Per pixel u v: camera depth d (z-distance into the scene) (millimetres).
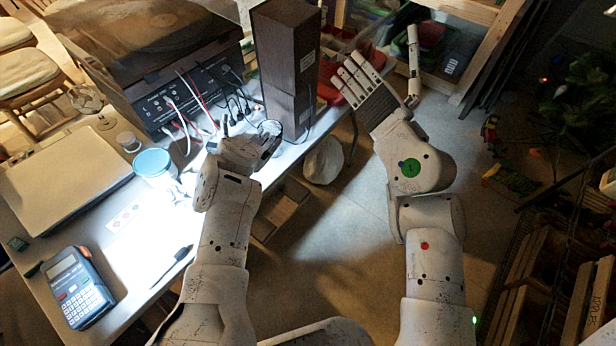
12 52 1682
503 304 1189
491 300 1244
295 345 1051
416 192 377
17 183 786
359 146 1907
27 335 706
